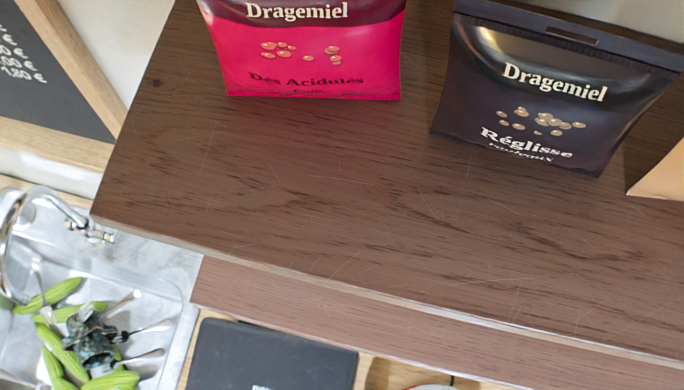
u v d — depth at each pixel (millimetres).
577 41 336
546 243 451
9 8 709
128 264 1432
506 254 449
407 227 458
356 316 738
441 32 509
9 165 1430
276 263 452
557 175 467
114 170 478
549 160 437
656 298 435
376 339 728
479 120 410
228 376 1233
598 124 374
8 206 1486
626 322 430
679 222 452
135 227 463
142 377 1517
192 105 494
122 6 687
